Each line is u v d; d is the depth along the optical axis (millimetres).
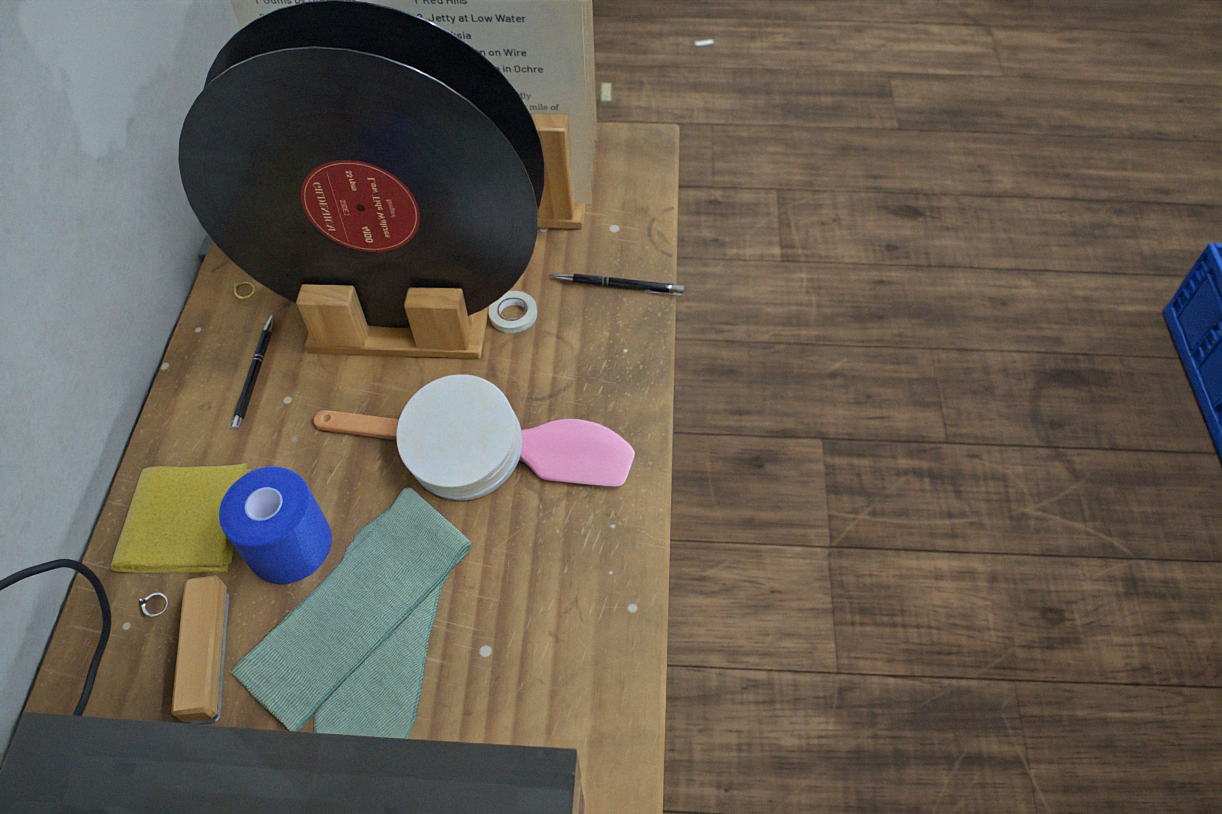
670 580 1637
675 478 1752
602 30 2557
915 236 2090
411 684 722
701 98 2380
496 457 787
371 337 907
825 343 1924
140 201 920
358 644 738
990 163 2222
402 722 706
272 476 751
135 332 921
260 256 846
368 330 909
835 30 2536
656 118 2339
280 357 911
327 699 717
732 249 2079
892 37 2514
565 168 932
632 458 827
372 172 761
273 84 699
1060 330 1931
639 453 840
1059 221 2108
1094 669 1527
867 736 1477
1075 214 2120
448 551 774
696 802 1428
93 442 857
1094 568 1628
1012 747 1460
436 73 753
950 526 1682
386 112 714
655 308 935
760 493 1730
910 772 1444
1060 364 1881
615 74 2444
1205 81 2392
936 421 1810
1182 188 2164
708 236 2103
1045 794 1419
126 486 833
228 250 842
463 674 730
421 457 794
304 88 701
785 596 1614
